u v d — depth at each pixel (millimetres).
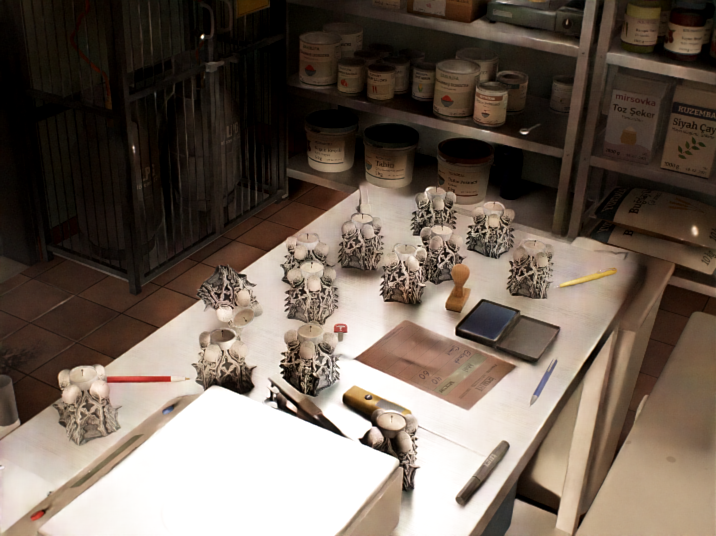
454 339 1559
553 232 3351
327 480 1100
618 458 1321
